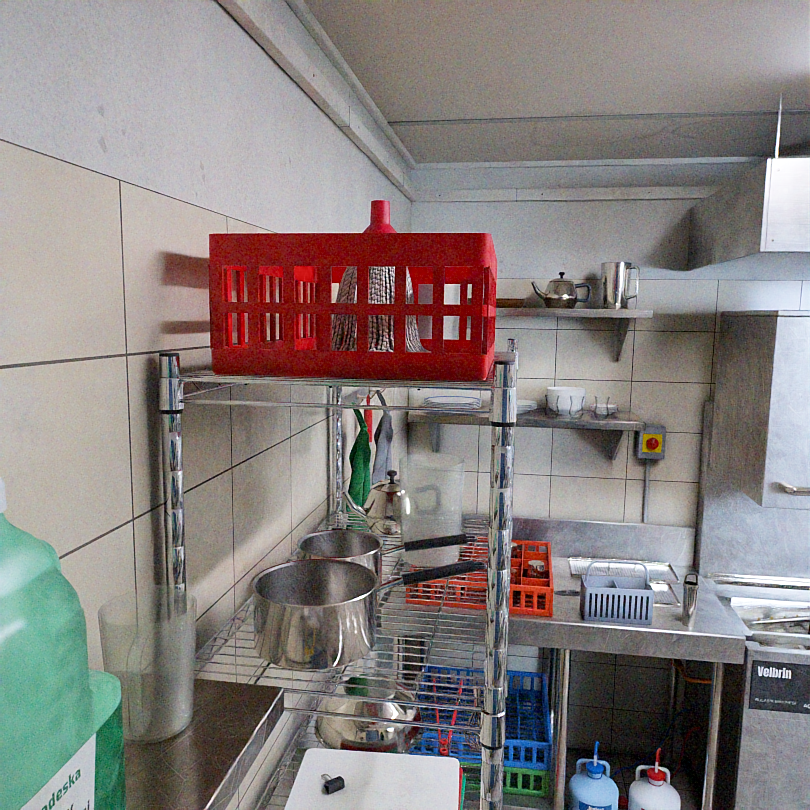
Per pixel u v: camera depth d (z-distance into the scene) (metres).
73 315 0.732
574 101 1.986
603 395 2.847
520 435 2.922
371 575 1.071
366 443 1.798
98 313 0.775
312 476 1.613
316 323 1.398
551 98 1.962
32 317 0.671
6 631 0.415
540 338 2.857
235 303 0.905
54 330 0.703
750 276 2.701
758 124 2.196
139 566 0.879
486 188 2.814
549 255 2.809
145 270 0.869
